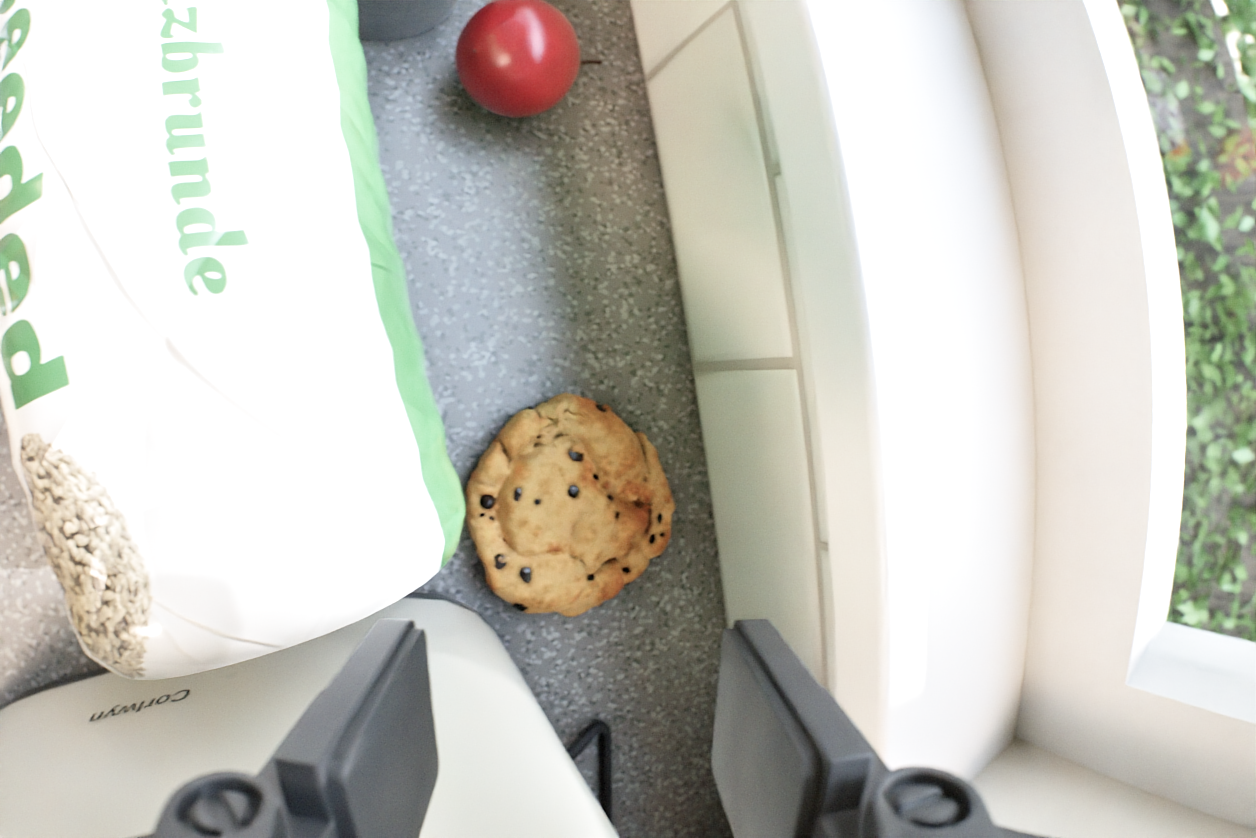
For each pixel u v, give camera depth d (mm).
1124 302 158
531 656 260
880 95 149
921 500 164
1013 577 199
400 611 203
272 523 102
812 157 150
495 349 244
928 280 160
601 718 279
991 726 207
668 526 269
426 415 140
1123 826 147
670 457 287
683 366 287
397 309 135
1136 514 166
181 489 93
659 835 302
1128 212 148
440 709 140
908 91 155
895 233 152
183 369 92
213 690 148
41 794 89
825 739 56
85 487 86
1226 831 115
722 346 260
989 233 177
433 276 230
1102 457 176
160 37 82
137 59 80
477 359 241
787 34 143
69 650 165
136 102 81
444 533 135
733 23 200
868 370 152
